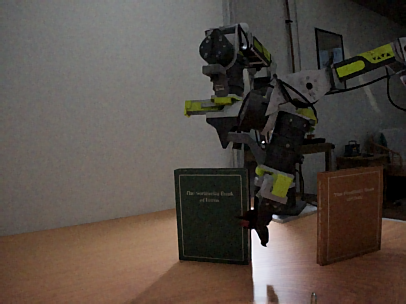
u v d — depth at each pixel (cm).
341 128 427.0
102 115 112.8
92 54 110.3
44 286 61.9
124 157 117.5
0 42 93.4
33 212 100.3
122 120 116.9
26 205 99.1
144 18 120.6
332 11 419.0
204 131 136.0
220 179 72.2
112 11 113.6
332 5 419.6
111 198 114.9
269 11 350.3
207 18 136.1
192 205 74.6
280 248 80.3
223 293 59.0
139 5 119.3
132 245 87.5
